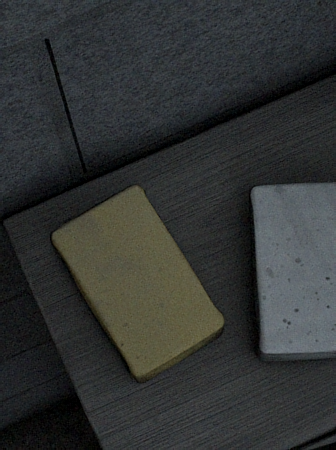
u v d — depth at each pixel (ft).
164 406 2.143
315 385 2.145
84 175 2.250
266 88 2.239
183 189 2.243
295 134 2.263
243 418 2.134
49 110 1.878
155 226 2.118
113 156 2.221
